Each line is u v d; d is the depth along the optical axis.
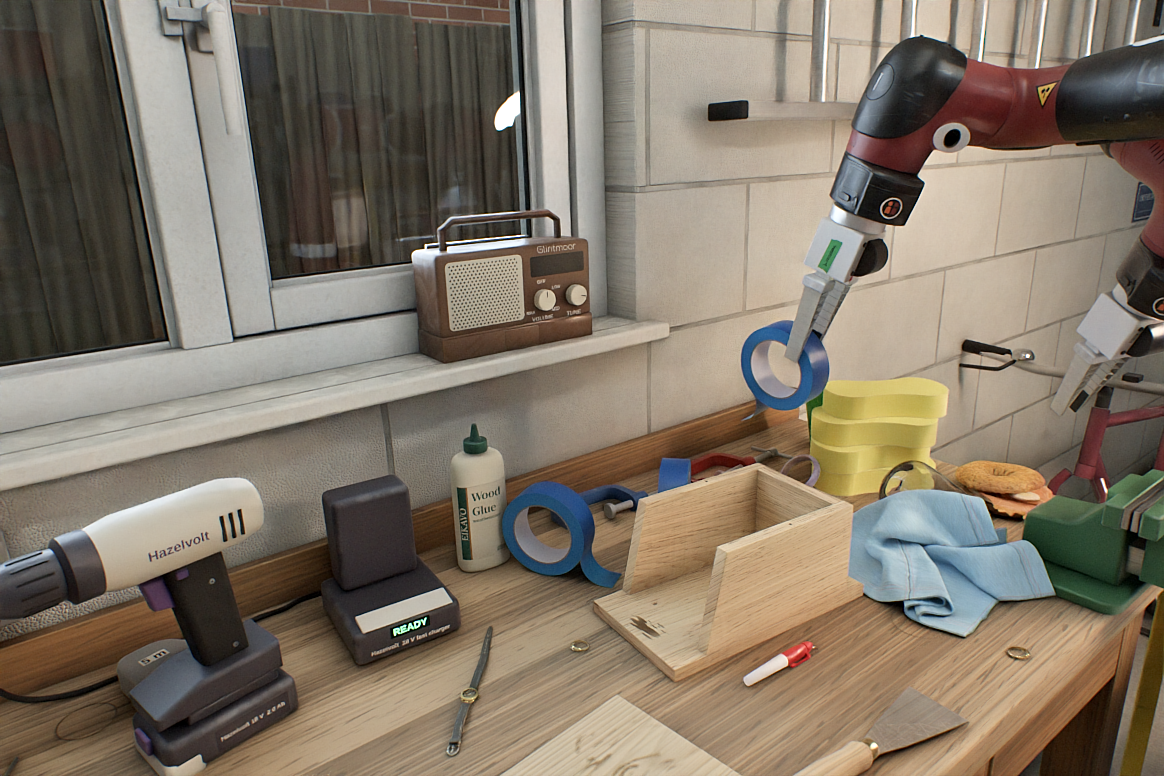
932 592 0.871
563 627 0.872
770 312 1.407
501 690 0.774
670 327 1.260
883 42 1.436
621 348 1.205
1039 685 0.760
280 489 0.923
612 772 0.649
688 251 1.248
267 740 0.718
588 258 1.107
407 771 0.677
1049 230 2.031
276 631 0.883
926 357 1.785
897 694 0.751
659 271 1.219
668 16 1.120
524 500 0.959
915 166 0.831
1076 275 2.200
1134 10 1.913
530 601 0.925
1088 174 2.102
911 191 0.815
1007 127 0.834
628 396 1.237
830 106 1.241
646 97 1.128
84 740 0.726
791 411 1.482
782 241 1.384
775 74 1.281
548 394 1.138
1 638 0.781
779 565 0.820
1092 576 0.906
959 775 0.679
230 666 0.698
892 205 0.821
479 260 1.005
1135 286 0.836
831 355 1.553
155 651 0.794
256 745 0.713
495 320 1.039
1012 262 1.943
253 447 0.893
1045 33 1.794
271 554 0.934
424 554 1.040
